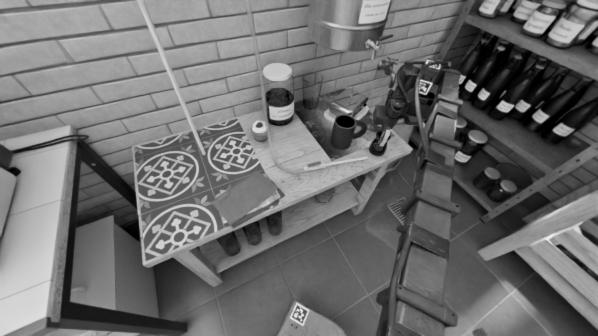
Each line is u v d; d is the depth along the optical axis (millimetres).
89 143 784
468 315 1078
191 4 637
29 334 393
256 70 878
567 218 867
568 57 854
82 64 622
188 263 795
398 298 216
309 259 1203
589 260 908
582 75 1072
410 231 256
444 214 279
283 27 803
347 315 1056
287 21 794
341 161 833
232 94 900
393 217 1377
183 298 1068
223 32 726
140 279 971
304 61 947
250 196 722
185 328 979
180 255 728
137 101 754
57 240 497
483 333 1036
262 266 1171
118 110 747
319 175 805
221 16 695
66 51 589
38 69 590
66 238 521
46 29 543
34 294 429
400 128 1491
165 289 1087
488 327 1052
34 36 542
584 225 1107
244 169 805
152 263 611
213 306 1054
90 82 658
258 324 1020
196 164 809
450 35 1189
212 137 894
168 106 819
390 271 1185
